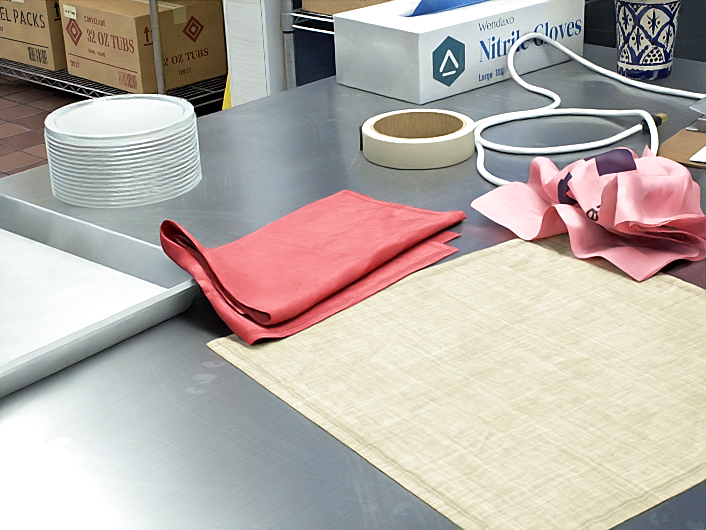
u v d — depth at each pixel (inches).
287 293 31.30
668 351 28.33
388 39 47.46
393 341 29.37
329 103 47.97
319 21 119.19
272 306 29.98
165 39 156.27
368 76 48.94
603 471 23.99
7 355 29.36
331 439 25.58
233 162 42.00
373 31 47.97
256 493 23.90
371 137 40.95
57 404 27.40
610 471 23.99
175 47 157.60
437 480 23.98
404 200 38.02
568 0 51.09
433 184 39.20
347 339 29.57
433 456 24.76
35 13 168.29
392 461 24.65
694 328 29.34
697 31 119.13
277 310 29.82
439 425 25.80
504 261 33.35
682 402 26.25
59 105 177.23
